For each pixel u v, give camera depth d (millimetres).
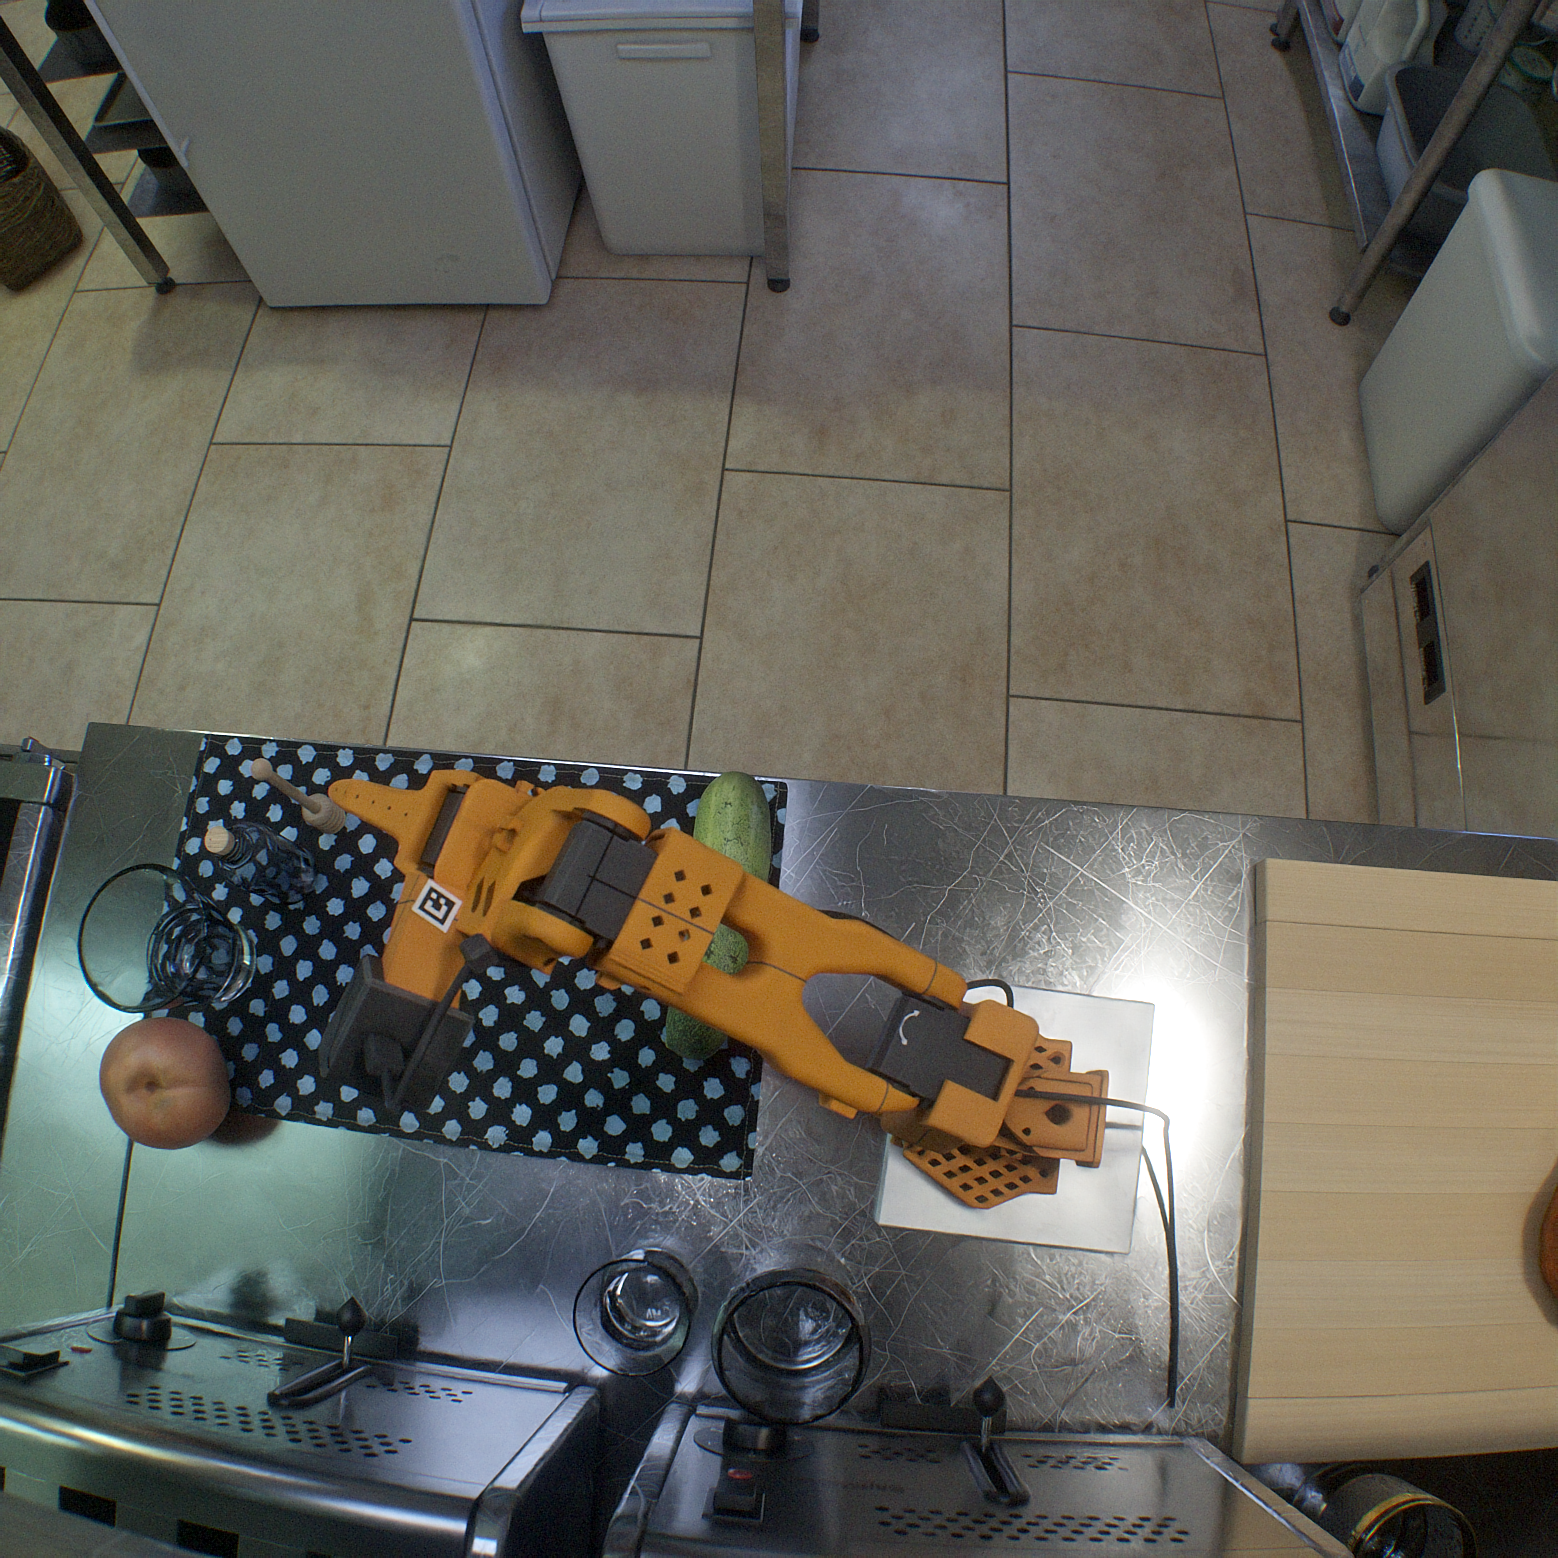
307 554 1772
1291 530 1747
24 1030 656
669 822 688
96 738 717
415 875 403
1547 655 1129
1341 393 1830
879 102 2057
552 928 349
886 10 2151
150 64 1336
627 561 1751
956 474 1786
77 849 693
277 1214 622
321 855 686
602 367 1866
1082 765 1634
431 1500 385
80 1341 500
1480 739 1273
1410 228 1715
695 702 1678
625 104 1587
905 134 2027
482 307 1916
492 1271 612
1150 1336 592
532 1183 627
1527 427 1169
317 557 1770
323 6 1260
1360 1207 592
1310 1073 617
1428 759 1411
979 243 1936
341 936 670
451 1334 601
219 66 1349
